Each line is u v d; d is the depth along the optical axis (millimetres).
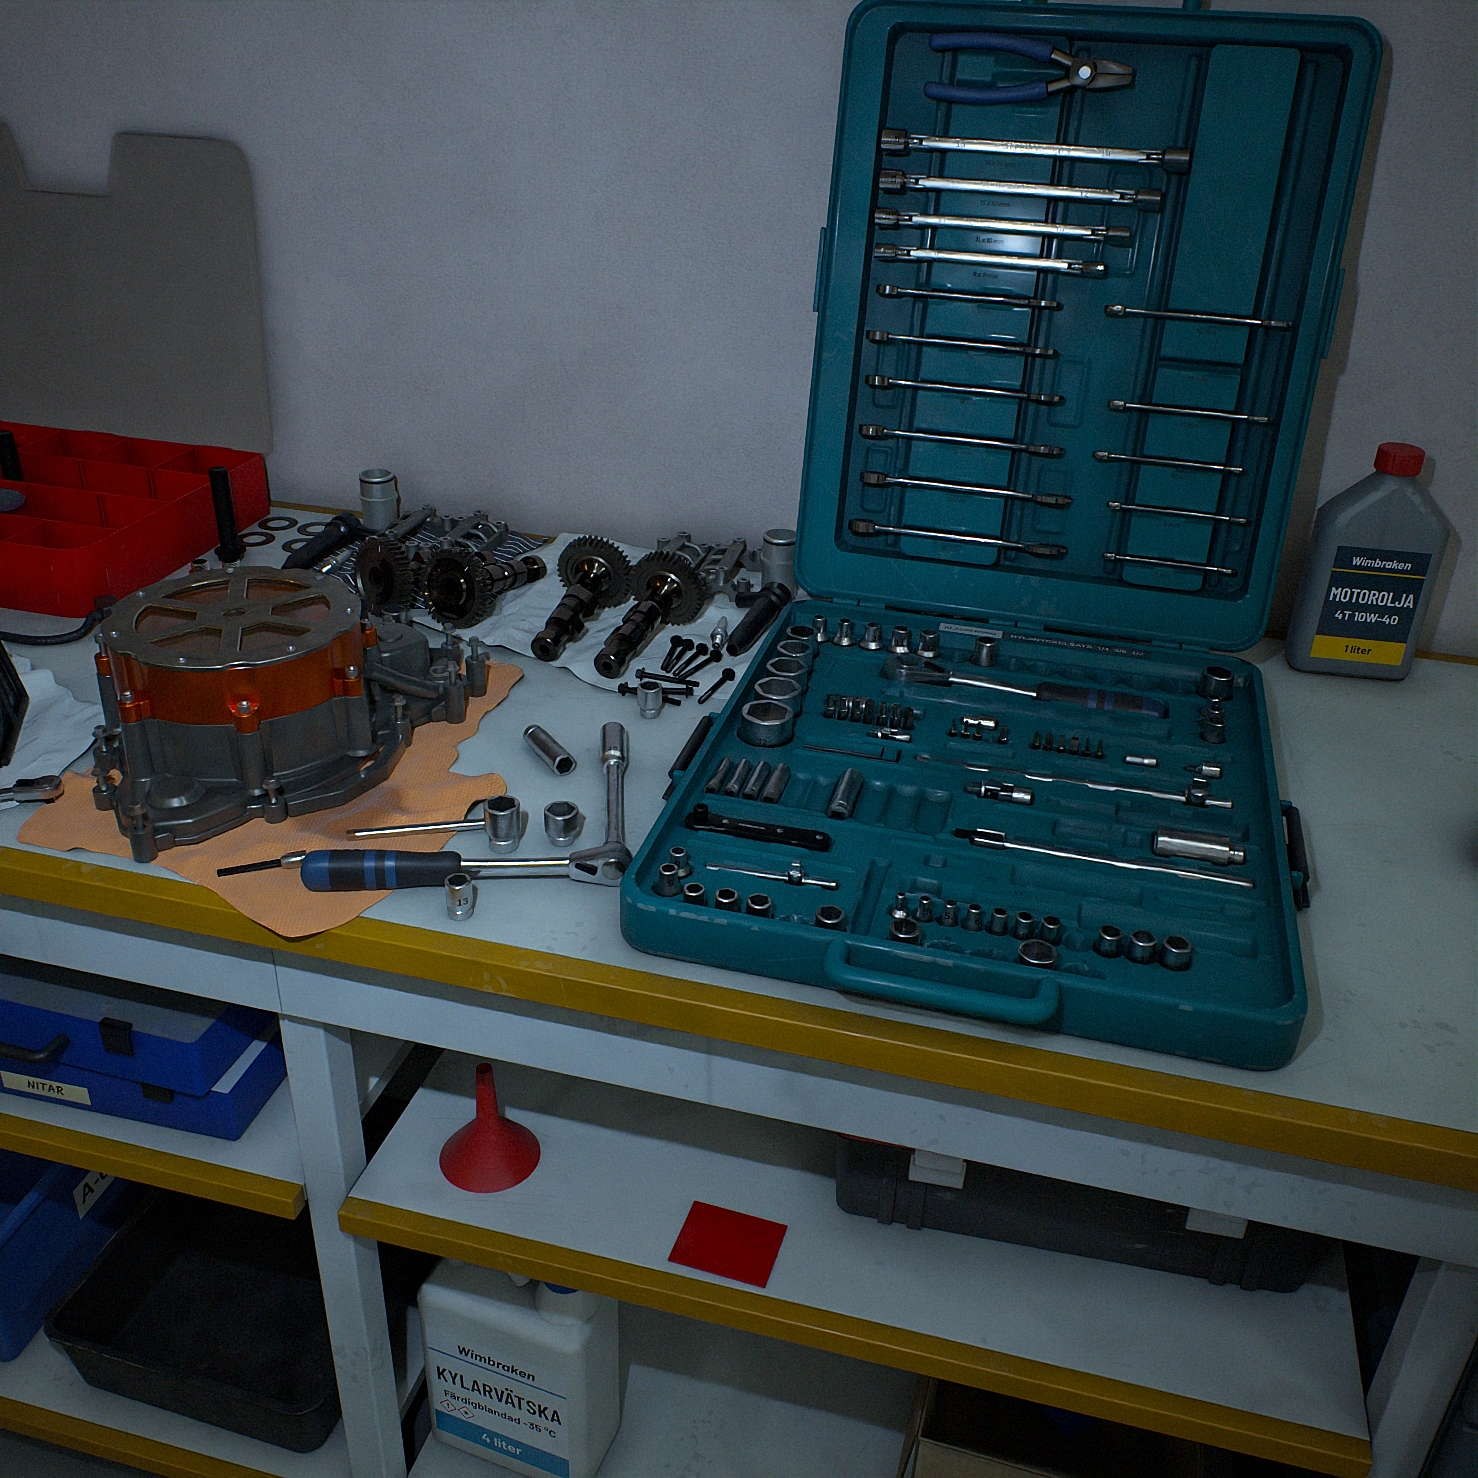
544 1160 1266
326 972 1070
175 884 1027
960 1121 980
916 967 916
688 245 1464
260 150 1533
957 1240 1203
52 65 1548
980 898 999
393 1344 1607
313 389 1652
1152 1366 1101
